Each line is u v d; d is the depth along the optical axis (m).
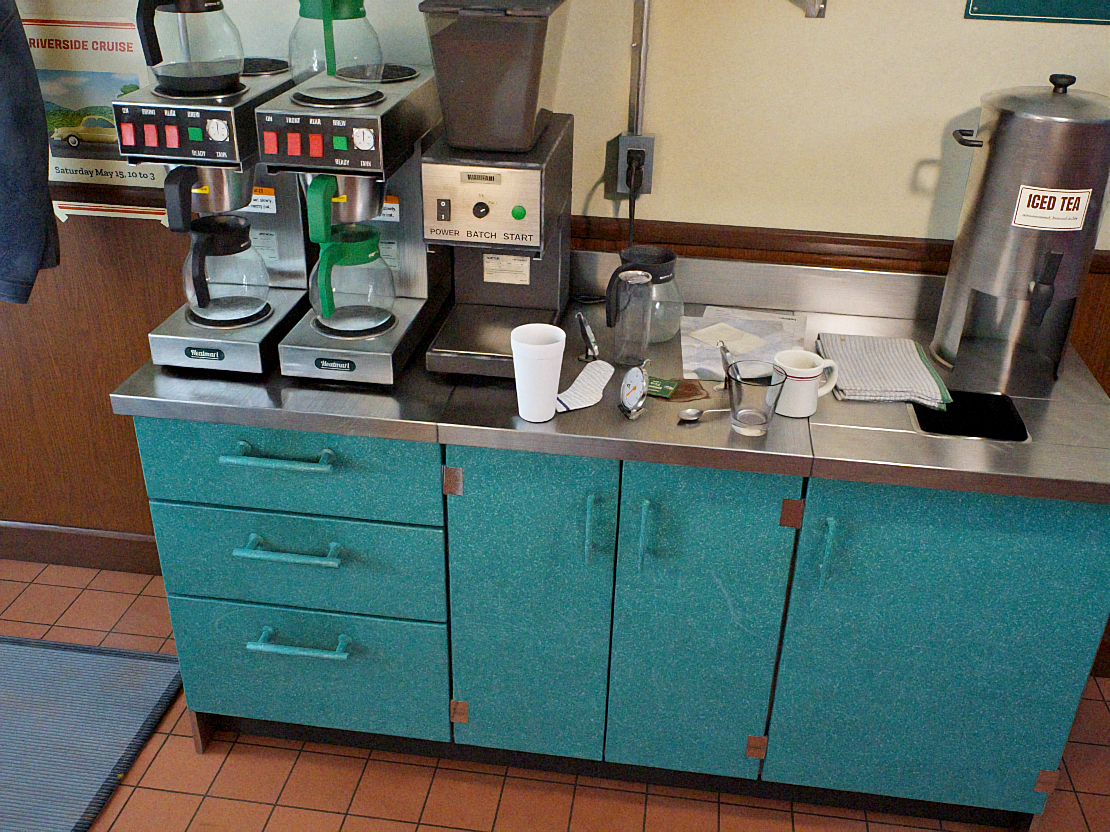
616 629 1.974
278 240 2.046
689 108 2.123
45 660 2.556
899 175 2.128
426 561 1.961
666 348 2.064
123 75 2.249
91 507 2.812
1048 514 1.741
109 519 2.822
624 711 2.066
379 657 2.087
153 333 1.889
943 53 2.012
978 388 1.942
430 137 1.975
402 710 2.145
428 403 1.836
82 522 2.840
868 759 2.038
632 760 2.123
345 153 1.689
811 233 2.197
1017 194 1.802
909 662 1.918
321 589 2.026
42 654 2.574
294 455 1.890
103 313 2.529
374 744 2.331
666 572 1.898
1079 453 1.738
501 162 1.728
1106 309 2.197
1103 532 1.743
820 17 2.009
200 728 2.293
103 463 2.738
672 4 2.037
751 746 2.061
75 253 2.464
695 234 2.225
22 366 2.632
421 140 1.918
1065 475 1.675
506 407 1.830
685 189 2.200
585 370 1.958
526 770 2.300
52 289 2.518
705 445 1.731
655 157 2.178
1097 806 2.252
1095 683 2.589
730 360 1.856
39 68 2.267
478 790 2.248
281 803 2.205
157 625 2.692
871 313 2.229
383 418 1.786
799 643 1.932
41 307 2.545
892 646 1.907
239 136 1.716
